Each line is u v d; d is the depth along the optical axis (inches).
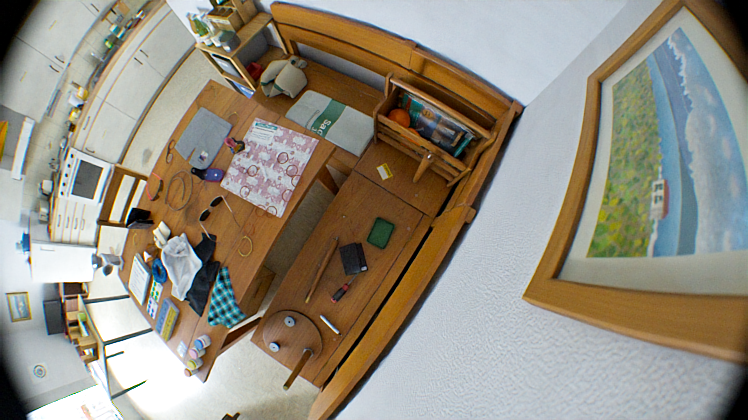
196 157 32.29
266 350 39.51
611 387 3.16
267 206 31.44
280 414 53.32
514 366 8.27
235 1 29.02
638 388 2.09
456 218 27.66
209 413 51.79
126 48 35.39
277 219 31.26
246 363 55.54
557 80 20.28
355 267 38.73
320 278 40.78
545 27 16.10
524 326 9.51
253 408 53.27
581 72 14.53
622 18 6.89
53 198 25.04
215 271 29.70
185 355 28.21
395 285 51.00
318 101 45.01
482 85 29.29
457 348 13.89
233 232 31.01
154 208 31.40
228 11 31.96
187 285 29.06
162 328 27.81
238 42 34.56
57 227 28.42
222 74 48.92
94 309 54.14
